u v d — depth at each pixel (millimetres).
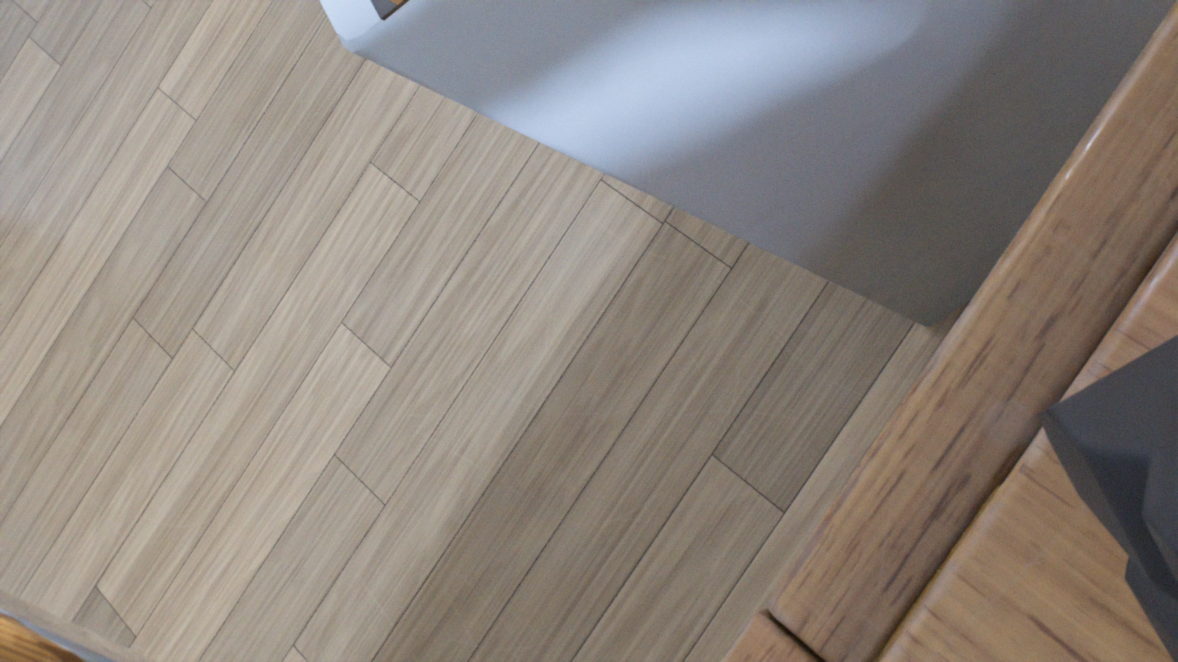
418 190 1226
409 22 343
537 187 1170
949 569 258
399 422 1176
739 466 1028
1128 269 281
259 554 1210
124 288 1363
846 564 293
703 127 487
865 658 287
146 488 1288
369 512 1169
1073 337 283
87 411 1346
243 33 1372
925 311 933
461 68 374
